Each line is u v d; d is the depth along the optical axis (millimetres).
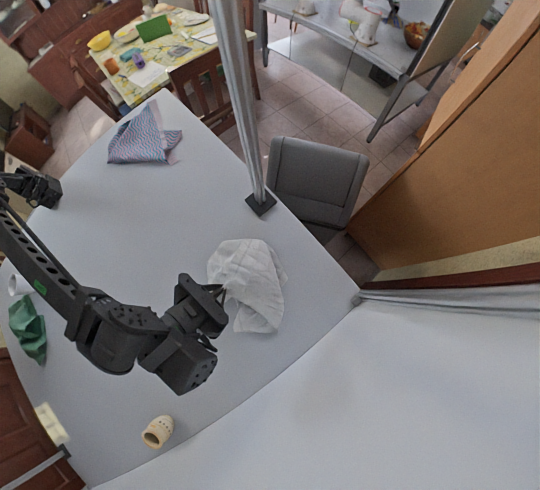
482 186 415
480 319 140
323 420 196
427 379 142
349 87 1445
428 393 128
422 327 208
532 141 230
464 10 461
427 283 685
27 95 1286
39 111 1594
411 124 1657
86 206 511
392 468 91
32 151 1394
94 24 1157
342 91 1432
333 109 1666
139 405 405
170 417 396
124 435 382
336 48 1577
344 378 246
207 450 286
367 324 333
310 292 466
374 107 1402
